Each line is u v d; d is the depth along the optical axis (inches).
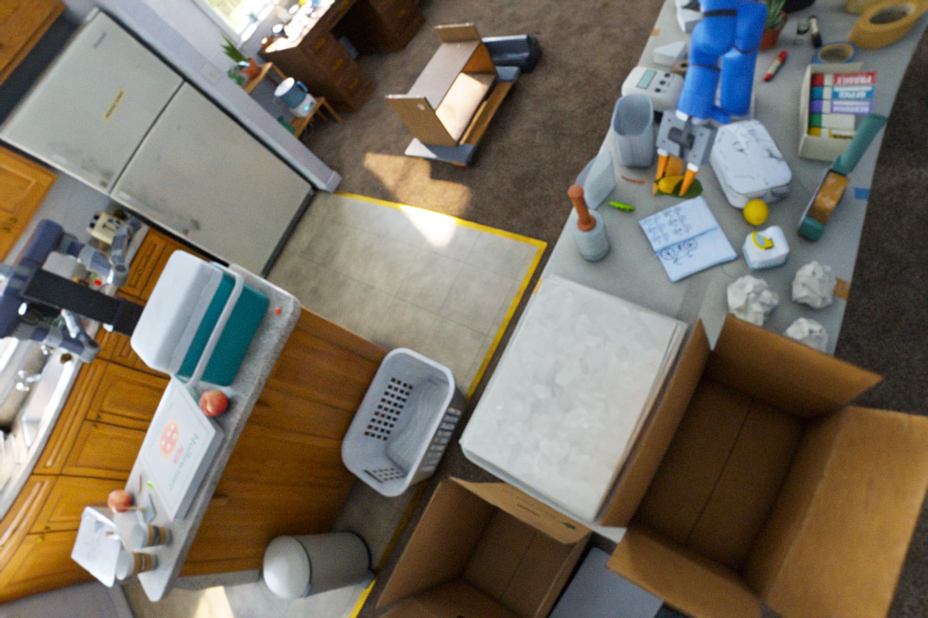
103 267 65.00
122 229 72.44
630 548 24.50
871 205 56.12
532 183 86.88
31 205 73.26
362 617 69.93
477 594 61.05
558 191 83.62
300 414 63.42
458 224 91.16
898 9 36.53
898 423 19.33
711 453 32.80
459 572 64.25
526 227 83.86
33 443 79.13
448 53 88.61
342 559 66.53
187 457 48.56
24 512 80.30
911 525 16.97
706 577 22.78
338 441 73.09
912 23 35.35
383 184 106.88
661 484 33.75
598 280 42.93
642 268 41.32
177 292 44.15
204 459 47.78
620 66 88.16
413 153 97.49
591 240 40.01
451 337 82.34
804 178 36.42
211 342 45.15
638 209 43.60
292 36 101.39
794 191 36.55
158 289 46.85
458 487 52.16
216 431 48.17
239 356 51.59
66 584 92.55
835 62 38.50
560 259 45.58
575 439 37.28
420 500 73.53
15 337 57.23
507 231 85.41
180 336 43.98
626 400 36.53
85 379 84.64
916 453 18.03
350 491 79.99
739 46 34.65
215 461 48.43
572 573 58.92
